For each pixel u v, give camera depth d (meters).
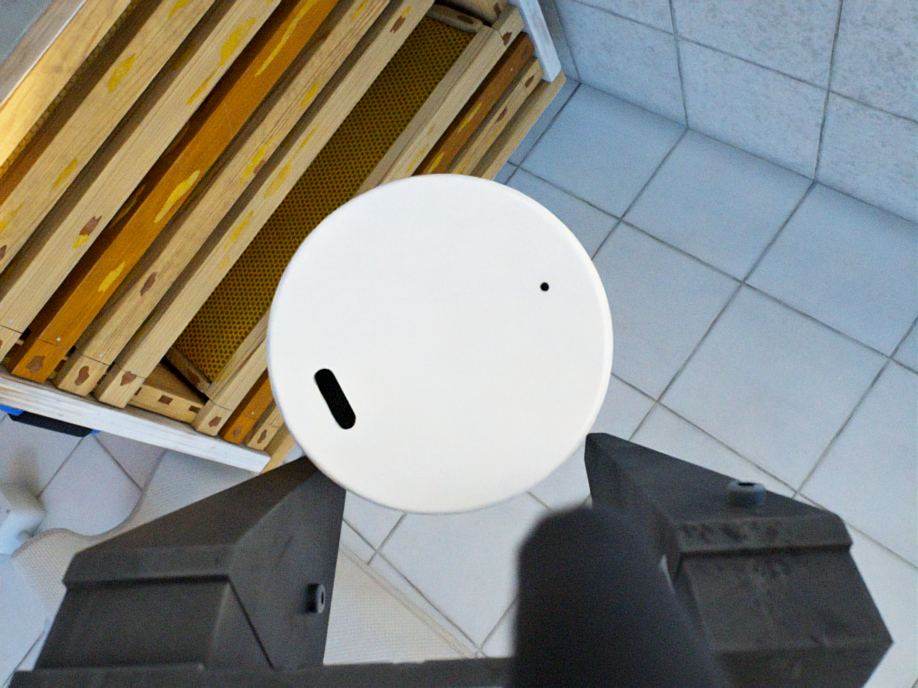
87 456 0.970
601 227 0.812
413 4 0.568
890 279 0.688
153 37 0.432
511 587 0.719
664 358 0.740
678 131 0.817
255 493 0.146
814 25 0.558
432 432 0.151
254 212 0.558
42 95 0.400
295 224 0.673
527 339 0.153
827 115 0.641
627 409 0.736
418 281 0.153
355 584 0.755
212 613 0.105
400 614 0.734
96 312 0.500
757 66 0.644
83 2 0.392
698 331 0.736
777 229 0.742
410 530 0.776
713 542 0.107
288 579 0.139
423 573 0.755
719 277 0.747
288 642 0.137
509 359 0.153
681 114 0.798
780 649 0.097
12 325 0.459
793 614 0.100
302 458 0.183
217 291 0.679
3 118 0.391
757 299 0.726
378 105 0.684
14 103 0.392
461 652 0.710
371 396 0.150
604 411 0.744
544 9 0.792
